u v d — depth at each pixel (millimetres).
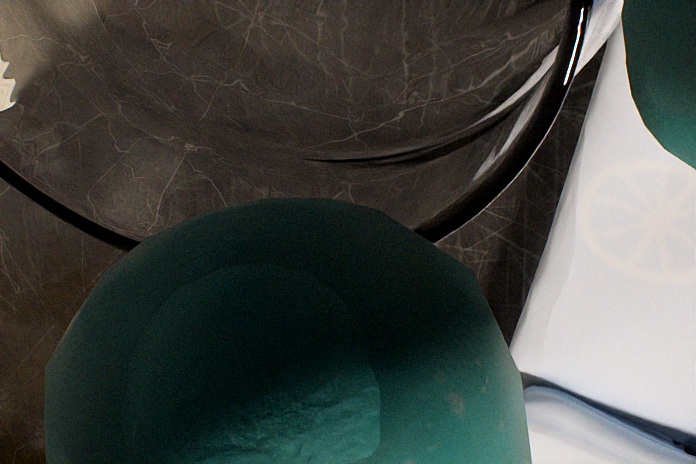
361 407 87
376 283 91
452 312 93
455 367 91
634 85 125
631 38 123
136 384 89
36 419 458
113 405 90
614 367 375
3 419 462
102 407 90
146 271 94
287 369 87
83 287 430
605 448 380
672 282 359
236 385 87
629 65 125
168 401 87
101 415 90
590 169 354
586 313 370
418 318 91
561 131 365
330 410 87
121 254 421
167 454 87
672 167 347
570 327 373
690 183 348
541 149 368
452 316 93
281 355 87
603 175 354
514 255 383
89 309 95
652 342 368
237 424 86
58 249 427
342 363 87
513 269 385
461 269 98
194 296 90
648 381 375
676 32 117
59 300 435
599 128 349
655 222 355
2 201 425
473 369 91
